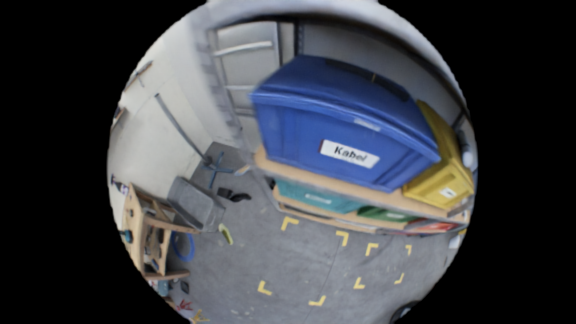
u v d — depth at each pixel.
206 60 0.101
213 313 0.479
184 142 1.105
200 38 0.066
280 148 0.316
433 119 0.195
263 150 0.403
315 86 0.175
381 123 0.154
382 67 0.346
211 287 0.710
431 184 0.212
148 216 0.407
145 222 0.360
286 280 0.846
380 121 0.156
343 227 0.994
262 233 1.069
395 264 0.793
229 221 1.108
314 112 0.192
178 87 0.735
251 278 0.839
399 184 0.268
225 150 1.513
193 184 1.285
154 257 0.413
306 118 0.209
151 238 0.507
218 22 0.052
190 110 1.036
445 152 0.142
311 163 0.331
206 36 0.066
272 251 0.988
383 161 0.226
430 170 0.204
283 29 0.333
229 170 1.330
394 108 0.163
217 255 0.923
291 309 0.663
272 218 1.139
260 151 0.402
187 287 0.589
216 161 1.389
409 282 0.572
